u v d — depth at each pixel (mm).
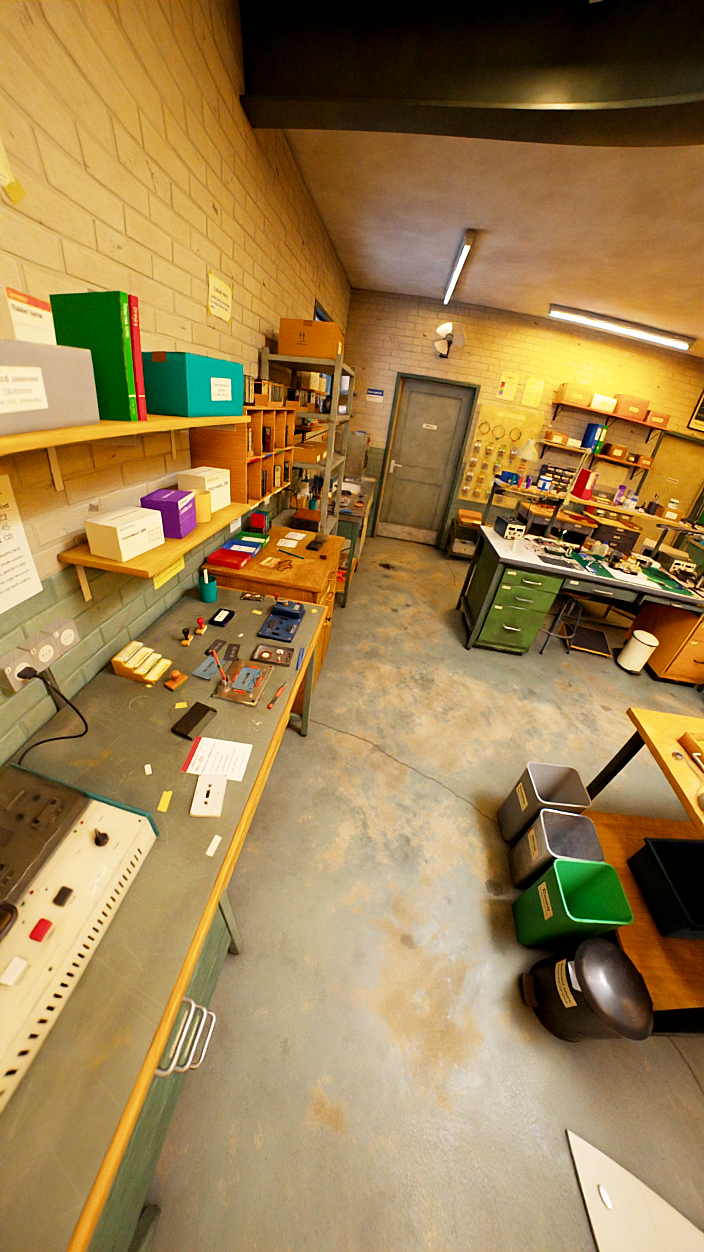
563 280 2320
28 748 764
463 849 1473
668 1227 727
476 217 1766
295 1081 812
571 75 910
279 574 1572
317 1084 812
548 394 3644
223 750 857
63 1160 333
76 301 561
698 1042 937
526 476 2700
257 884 1276
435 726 2095
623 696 2510
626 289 2194
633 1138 795
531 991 995
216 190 1016
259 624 1344
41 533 762
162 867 611
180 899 570
